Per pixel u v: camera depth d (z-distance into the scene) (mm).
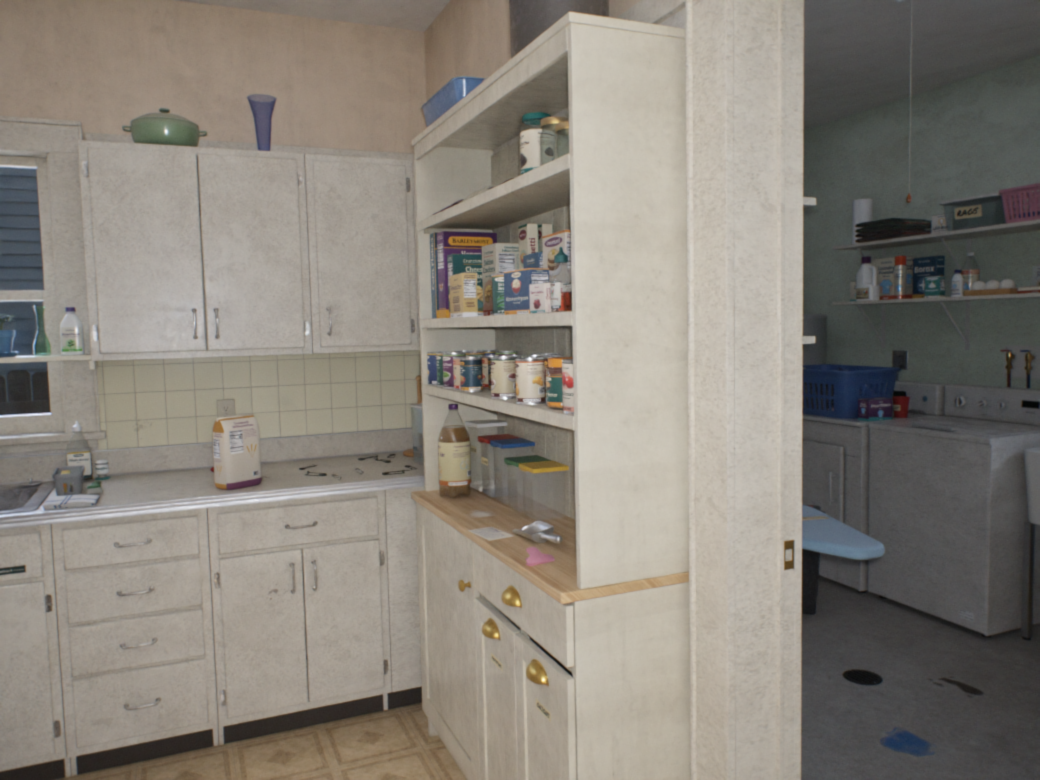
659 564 1825
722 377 1685
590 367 1725
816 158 5450
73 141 3020
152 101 3134
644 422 1787
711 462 1735
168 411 3216
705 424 1748
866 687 3207
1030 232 4119
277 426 3385
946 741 2787
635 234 1749
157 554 2673
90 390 3092
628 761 1824
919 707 3033
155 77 3133
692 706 1831
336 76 3401
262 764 2737
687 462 1838
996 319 4313
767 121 1673
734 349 1676
